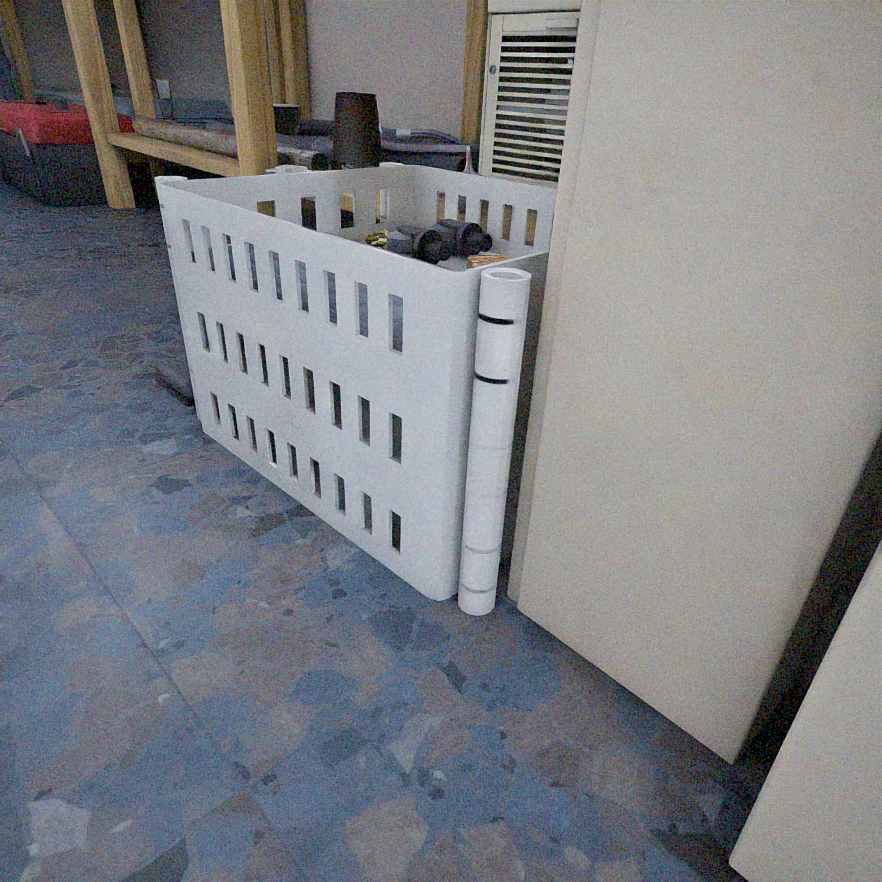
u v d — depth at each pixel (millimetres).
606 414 300
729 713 305
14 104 1477
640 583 318
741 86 217
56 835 275
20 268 989
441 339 317
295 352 418
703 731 320
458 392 332
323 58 1538
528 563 376
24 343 735
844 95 198
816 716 215
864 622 194
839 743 213
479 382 319
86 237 1179
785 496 251
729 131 224
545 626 383
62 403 613
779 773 234
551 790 299
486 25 1139
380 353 355
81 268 1005
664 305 261
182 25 1954
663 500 292
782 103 210
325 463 440
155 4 2030
